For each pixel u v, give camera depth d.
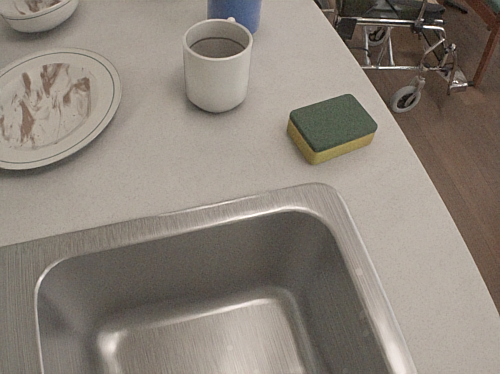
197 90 0.497
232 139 0.511
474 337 0.385
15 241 0.417
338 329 0.469
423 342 0.382
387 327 0.388
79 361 0.460
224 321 0.573
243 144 0.507
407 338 0.385
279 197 0.465
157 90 0.551
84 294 0.478
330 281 0.473
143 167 0.481
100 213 0.444
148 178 0.473
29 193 0.452
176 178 0.475
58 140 0.482
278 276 0.584
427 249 0.441
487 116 1.894
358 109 0.508
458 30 2.317
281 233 0.496
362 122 0.496
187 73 0.491
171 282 0.520
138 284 0.501
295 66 0.594
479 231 1.520
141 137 0.505
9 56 0.586
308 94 0.562
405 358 0.370
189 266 0.499
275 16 0.663
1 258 0.402
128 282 0.490
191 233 0.442
